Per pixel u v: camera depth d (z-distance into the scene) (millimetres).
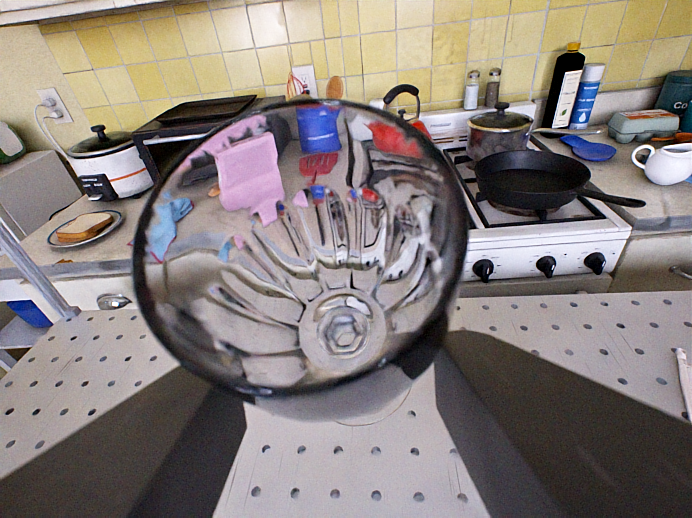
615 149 966
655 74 1112
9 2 783
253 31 1072
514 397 69
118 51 1117
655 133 1029
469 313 642
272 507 429
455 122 1150
